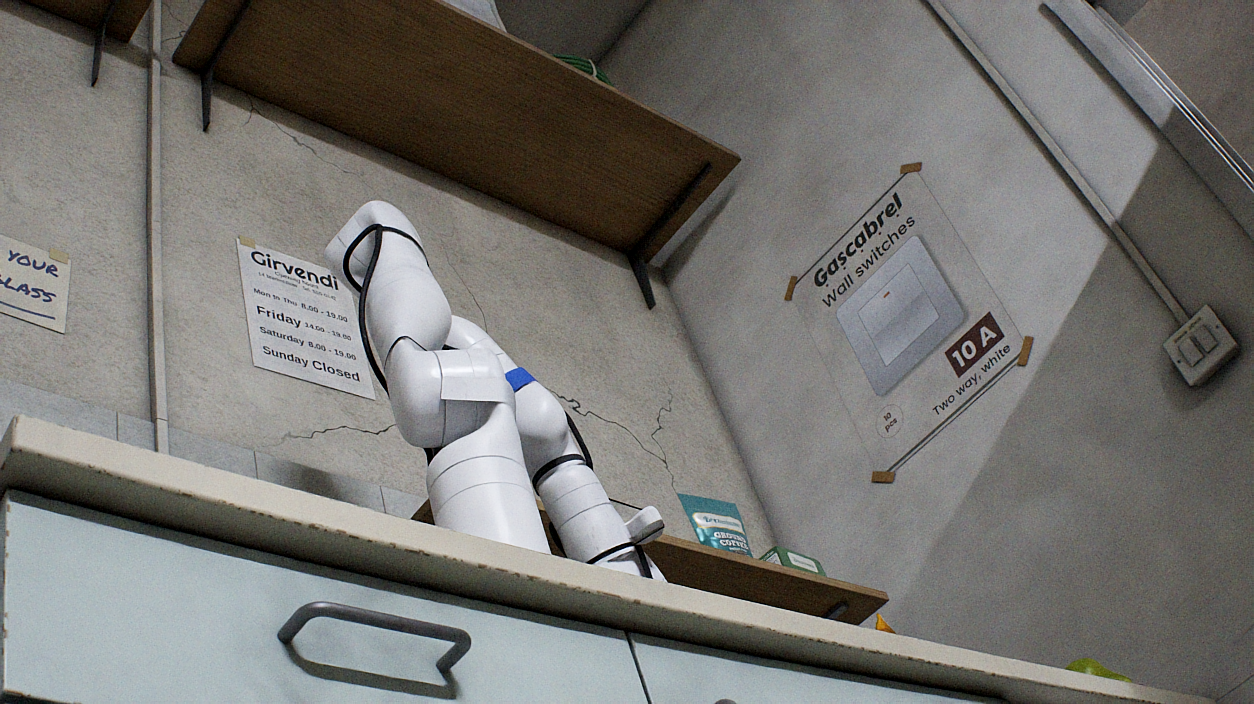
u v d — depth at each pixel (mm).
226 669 744
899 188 2462
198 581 776
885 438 2321
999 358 2175
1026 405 2107
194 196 2021
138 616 727
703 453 2508
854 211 2541
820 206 2618
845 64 2675
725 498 2444
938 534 2173
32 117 1881
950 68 2442
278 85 2344
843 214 2562
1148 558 1854
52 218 1762
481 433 1165
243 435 1730
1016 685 1340
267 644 778
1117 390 1978
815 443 2451
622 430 2375
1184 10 4402
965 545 2123
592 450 2265
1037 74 2271
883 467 2306
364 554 868
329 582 850
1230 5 4438
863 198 2531
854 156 2582
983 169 2314
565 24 3292
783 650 1126
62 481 741
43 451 724
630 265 2877
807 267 2599
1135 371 1961
